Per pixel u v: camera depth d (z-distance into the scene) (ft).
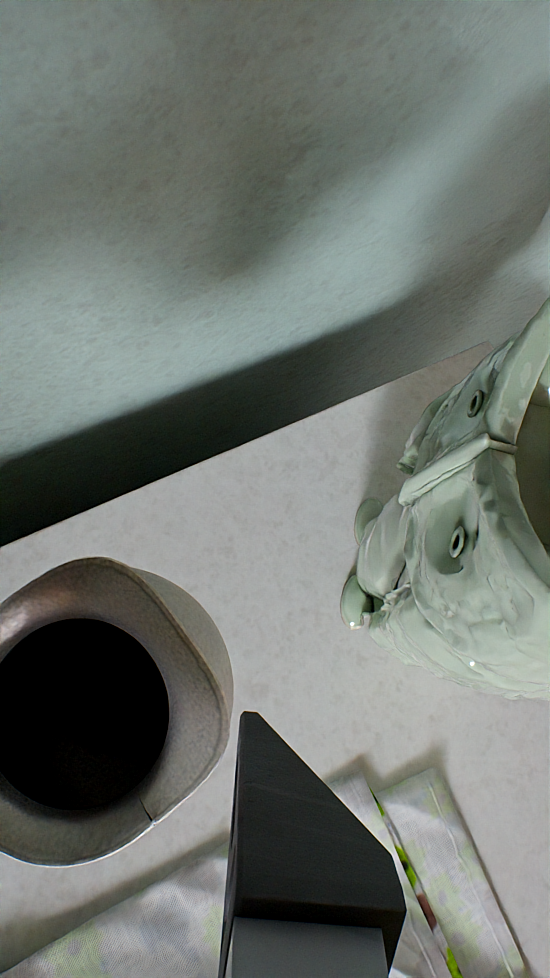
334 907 0.346
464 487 0.706
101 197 0.725
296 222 0.952
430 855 1.043
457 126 0.926
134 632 0.483
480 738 1.116
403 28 0.711
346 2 0.645
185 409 1.395
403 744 1.091
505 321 1.956
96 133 0.645
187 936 0.948
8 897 0.936
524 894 1.059
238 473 1.172
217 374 1.309
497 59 0.834
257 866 0.362
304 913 0.347
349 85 0.750
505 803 1.093
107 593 0.476
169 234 0.840
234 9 0.594
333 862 0.373
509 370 0.666
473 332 1.901
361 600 1.125
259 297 1.103
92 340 0.979
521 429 0.717
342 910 0.347
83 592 0.481
